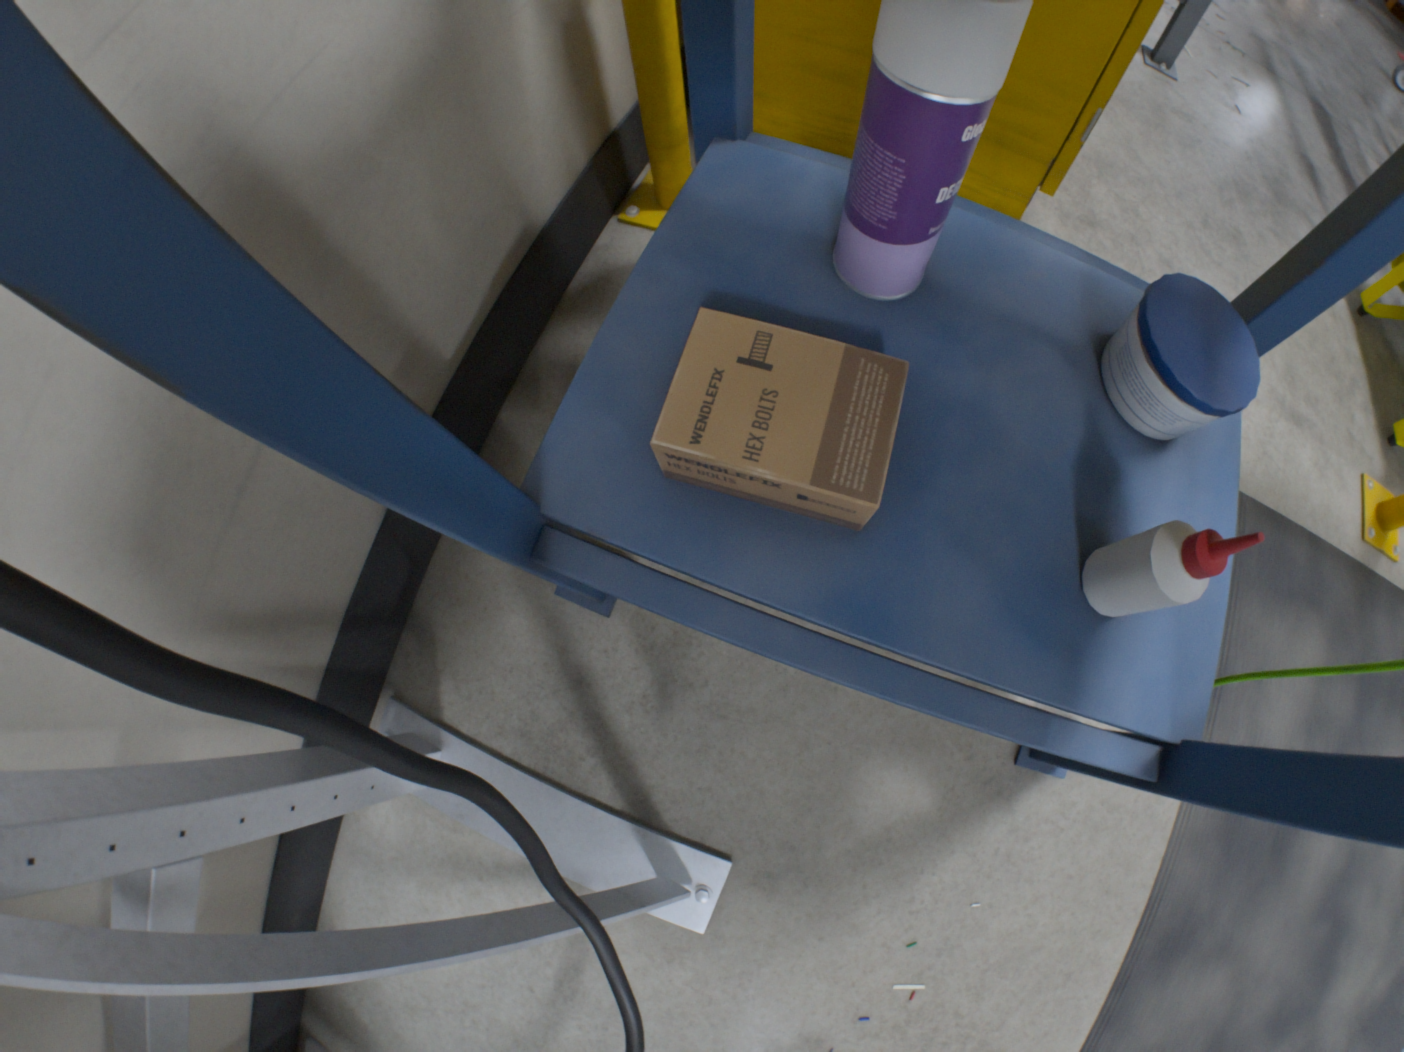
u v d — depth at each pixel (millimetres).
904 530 341
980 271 389
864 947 467
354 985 426
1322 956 425
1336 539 578
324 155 259
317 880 439
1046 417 362
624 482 344
